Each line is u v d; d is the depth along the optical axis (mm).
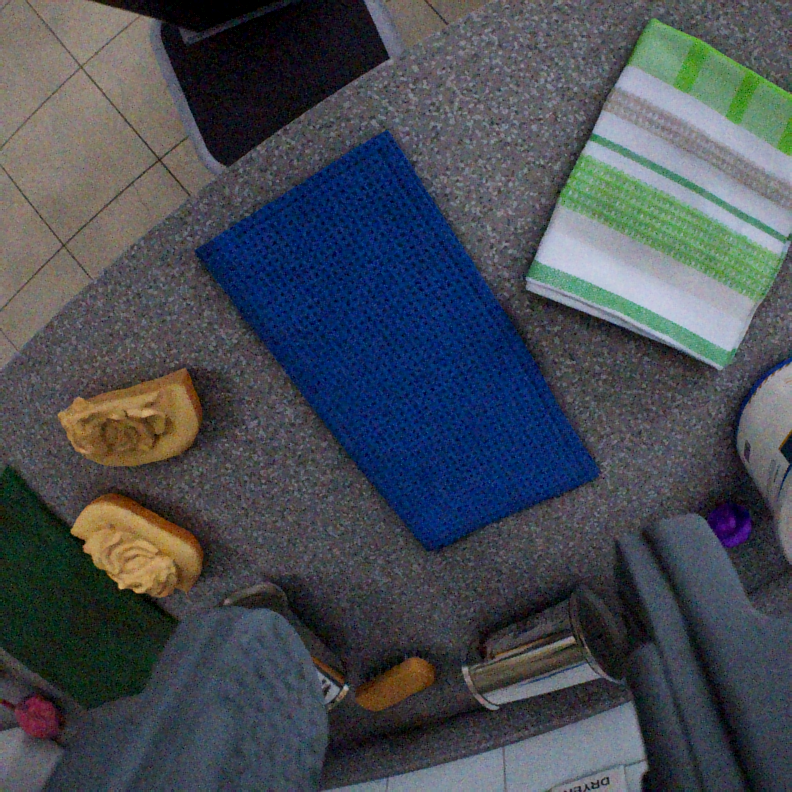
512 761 579
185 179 1295
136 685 684
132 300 469
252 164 418
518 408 483
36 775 727
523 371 468
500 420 488
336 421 497
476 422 491
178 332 478
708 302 420
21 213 1340
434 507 527
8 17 1104
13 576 619
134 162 1280
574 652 491
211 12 823
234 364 487
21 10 1098
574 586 566
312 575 578
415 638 608
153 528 531
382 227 429
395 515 540
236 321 472
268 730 68
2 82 1185
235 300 459
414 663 592
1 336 1494
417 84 387
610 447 498
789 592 528
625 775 479
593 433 494
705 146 370
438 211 423
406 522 537
